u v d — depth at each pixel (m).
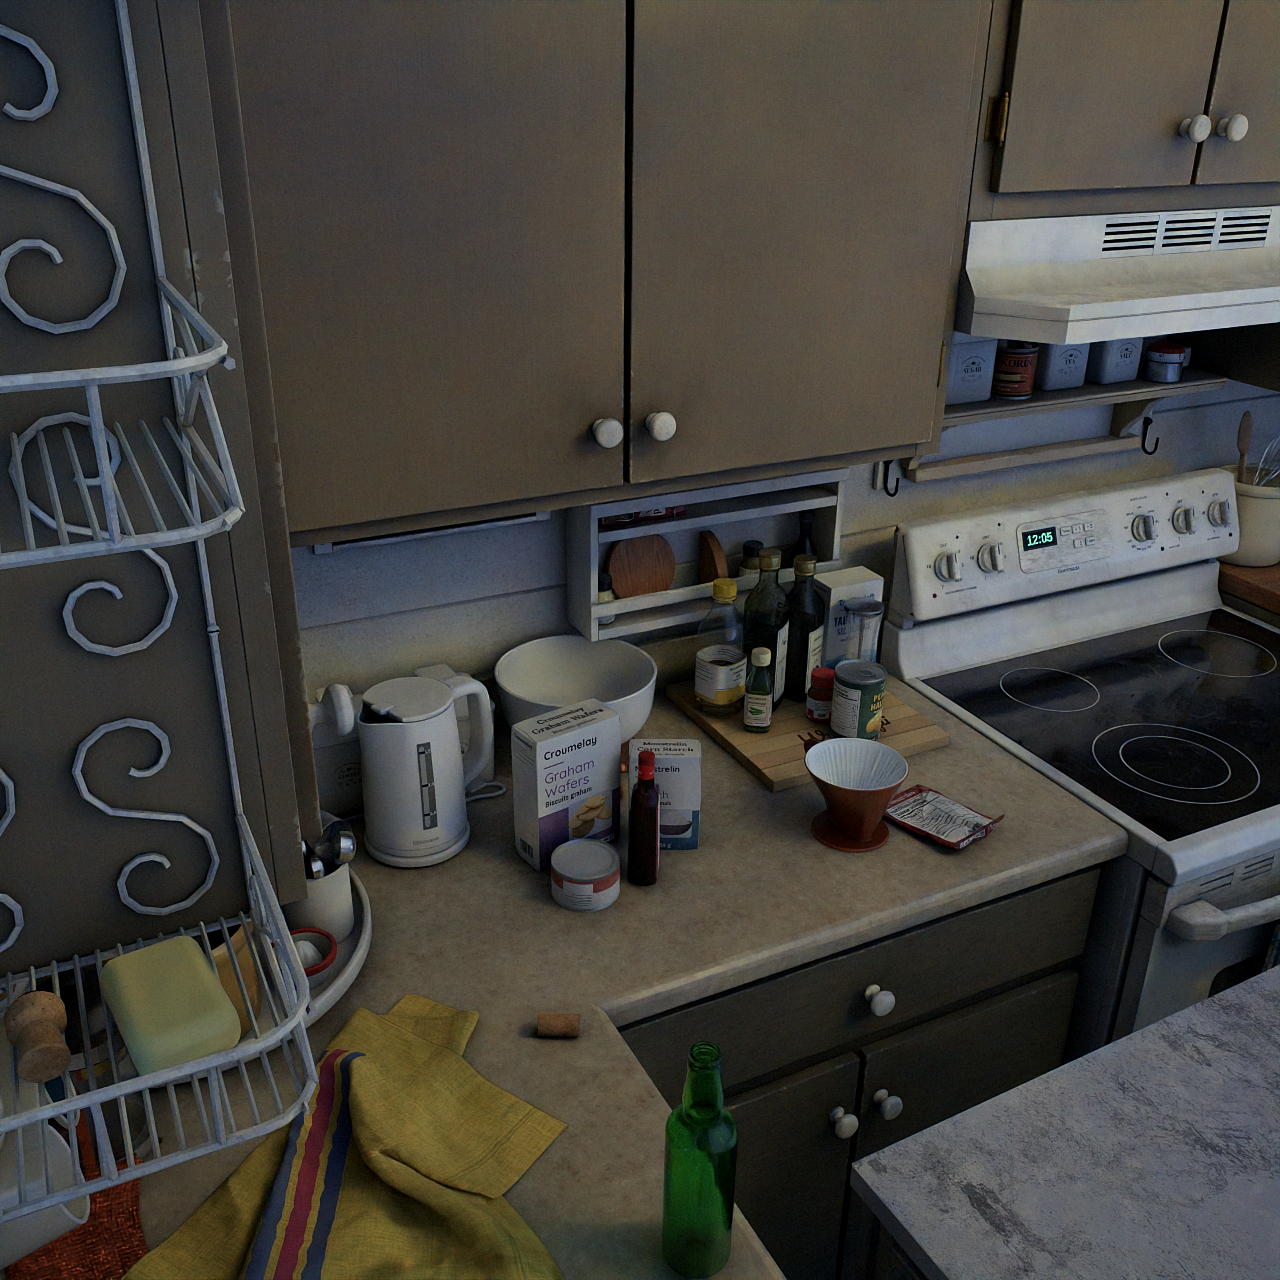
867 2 1.410
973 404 1.973
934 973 1.629
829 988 1.543
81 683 0.683
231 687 0.723
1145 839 1.660
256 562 0.701
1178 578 2.337
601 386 1.445
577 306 1.393
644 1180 1.148
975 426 2.135
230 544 0.690
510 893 1.541
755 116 1.402
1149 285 1.724
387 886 1.551
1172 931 1.675
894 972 1.590
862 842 1.642
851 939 1.501
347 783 1.674
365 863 1.594
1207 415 2.408
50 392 0.620
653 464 1.517
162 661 0.698
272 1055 1.286
